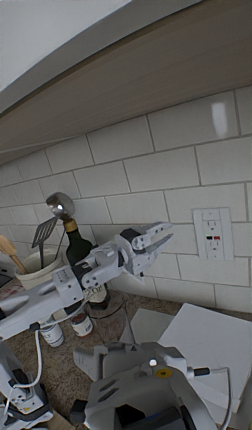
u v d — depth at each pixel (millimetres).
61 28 65
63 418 310
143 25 68
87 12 59
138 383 117
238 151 332
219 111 321
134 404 105
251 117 303
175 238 458
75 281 271
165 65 117
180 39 83
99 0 56
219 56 119
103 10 56
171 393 107
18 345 513
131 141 417
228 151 339
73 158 507
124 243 311
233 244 399
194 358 319
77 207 569
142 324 496
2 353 258
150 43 81
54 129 259
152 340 447
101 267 289
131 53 88
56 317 567
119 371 146
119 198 488
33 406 266
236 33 86
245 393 296
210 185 378
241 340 323
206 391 286
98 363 169
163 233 468
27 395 268
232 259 406
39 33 69
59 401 356
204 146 355
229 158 343
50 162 551
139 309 546
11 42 77
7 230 834
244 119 309
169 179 410
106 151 454
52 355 465
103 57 85
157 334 459
